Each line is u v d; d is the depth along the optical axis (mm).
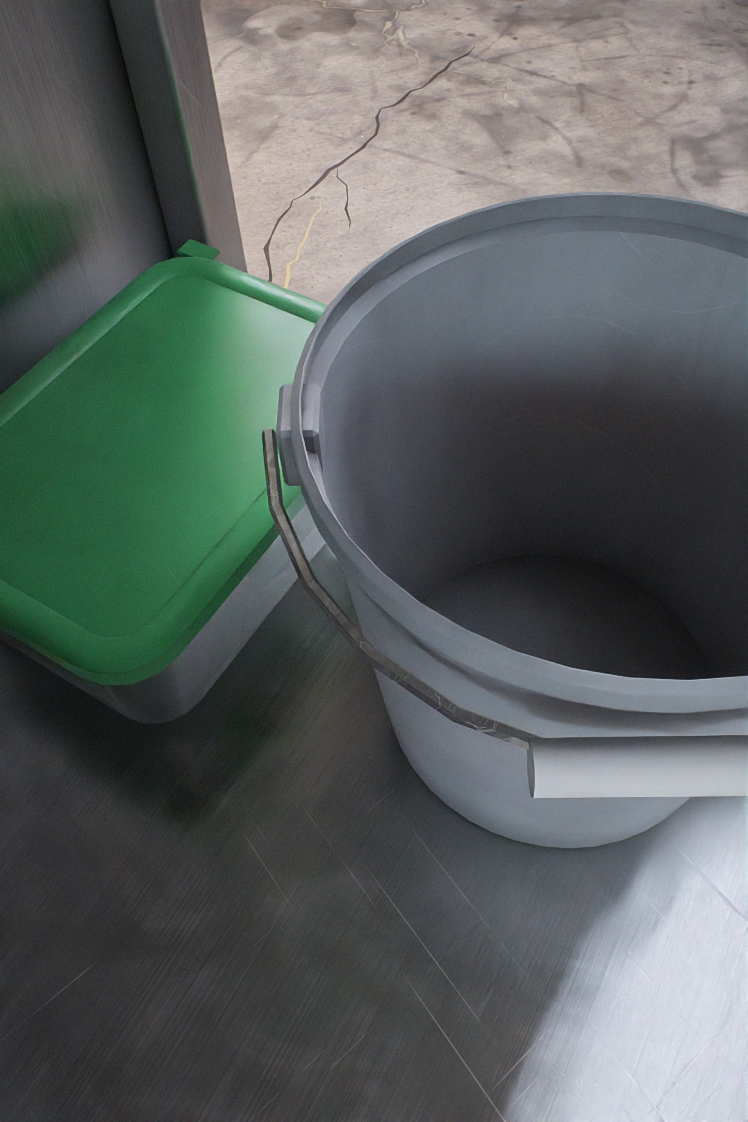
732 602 511
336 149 1216
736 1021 444
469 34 1370
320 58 1349
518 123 1234
